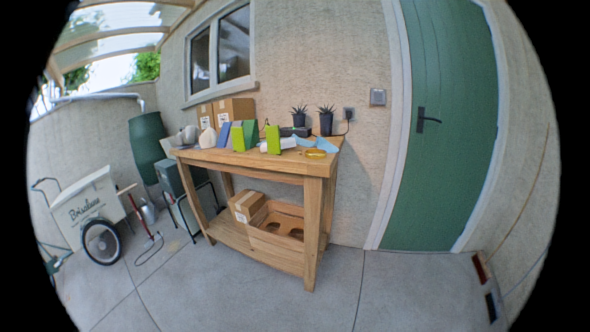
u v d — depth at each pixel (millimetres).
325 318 587
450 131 550
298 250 758
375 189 860
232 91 958
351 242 1075
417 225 818
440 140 600
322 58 711
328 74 736
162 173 934
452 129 539
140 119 1135
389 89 634
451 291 422
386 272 801
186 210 1070
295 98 862
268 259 831
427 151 659
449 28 296
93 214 482
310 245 585
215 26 887
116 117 1029
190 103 1190
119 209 795
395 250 959
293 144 524
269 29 736
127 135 1261
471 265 479
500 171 359
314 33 662
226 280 826
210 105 866
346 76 703
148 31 733
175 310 497
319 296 734
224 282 808
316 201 494
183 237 1156
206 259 973
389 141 727
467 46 277
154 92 1539
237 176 1306
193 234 1132
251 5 720
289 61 785
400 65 551
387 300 602
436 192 695
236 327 517
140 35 751
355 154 841
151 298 490
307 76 784
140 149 1209
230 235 1013
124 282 464
